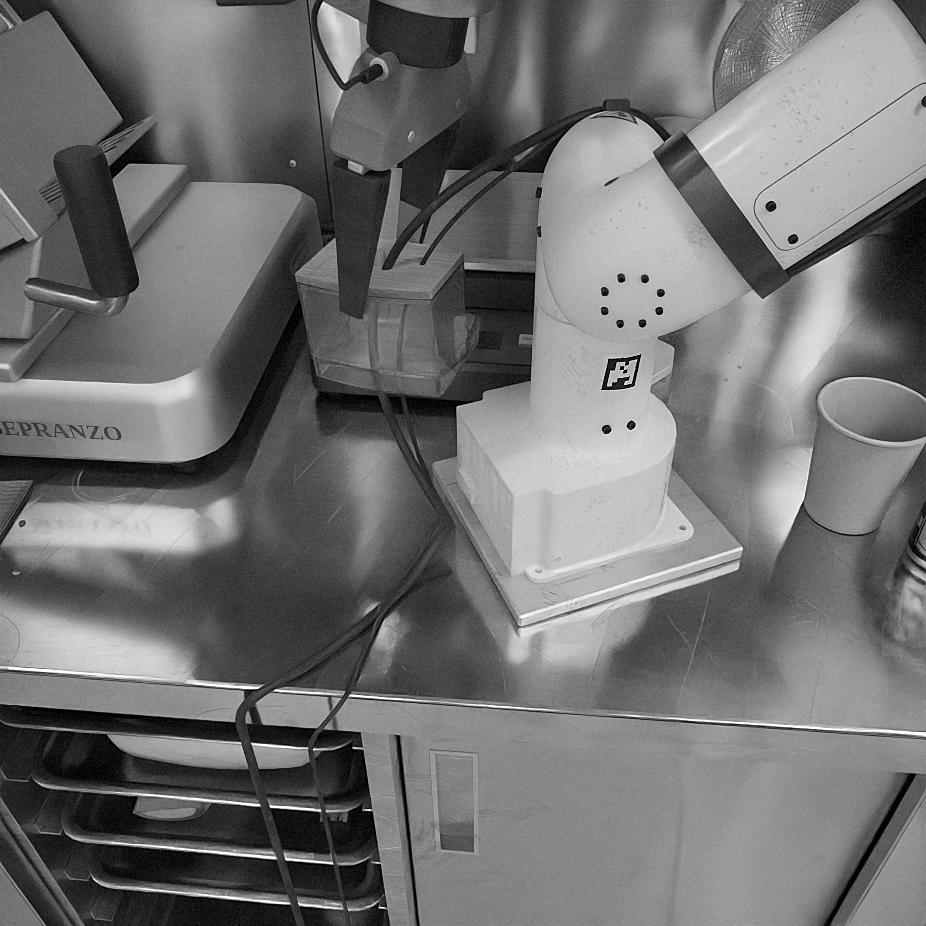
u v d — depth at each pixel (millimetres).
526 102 976
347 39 952
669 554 620
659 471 590
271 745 712
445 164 556
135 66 991
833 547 639
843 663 560
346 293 542
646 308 408
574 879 781
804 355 836
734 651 568
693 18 907
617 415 566
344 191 481
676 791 675
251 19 948
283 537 655
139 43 975
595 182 421
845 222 381
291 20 945
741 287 403
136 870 963
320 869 963
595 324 423
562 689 548
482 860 775
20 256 623
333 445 740
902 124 347
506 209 862
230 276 788
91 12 959
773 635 578
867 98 343
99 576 627
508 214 853
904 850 662
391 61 447
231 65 980
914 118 345
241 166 1054
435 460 723
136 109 1022
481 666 562
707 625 585
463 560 634
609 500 579
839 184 363
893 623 584
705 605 599
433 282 542
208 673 561
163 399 658
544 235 446
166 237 853
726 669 557
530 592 595
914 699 538
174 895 1124
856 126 349
